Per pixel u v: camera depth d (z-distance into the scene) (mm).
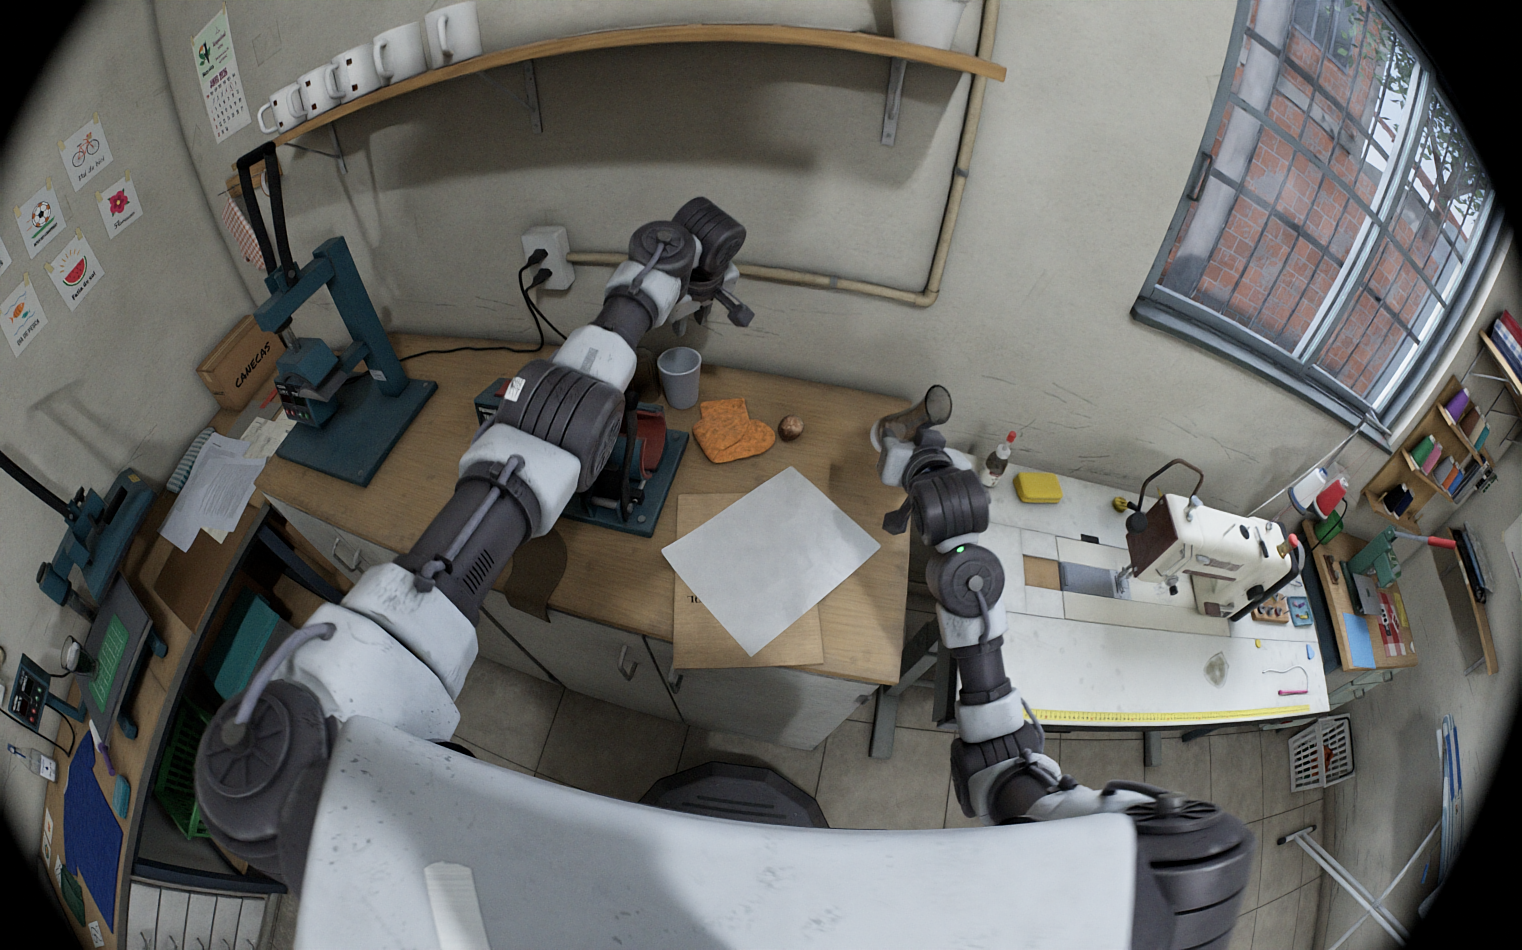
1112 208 581
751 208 777
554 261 891
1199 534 598
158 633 633
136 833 310
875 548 792
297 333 1295
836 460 904
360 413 956
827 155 673
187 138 619
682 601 730
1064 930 78
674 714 1198
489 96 653
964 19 443
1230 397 730
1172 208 530
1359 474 656
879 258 795
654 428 831
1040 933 79
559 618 766
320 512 807
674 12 521
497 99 658
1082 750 1237
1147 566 674
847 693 732
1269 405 692
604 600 732
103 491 652
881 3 459
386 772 105
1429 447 395
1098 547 855
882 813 1186
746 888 96
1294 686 590
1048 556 846
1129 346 756
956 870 95
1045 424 965
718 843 104
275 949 612
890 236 757
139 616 546
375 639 195
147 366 786
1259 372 634
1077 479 963
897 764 1276
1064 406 914
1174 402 802
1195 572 644
